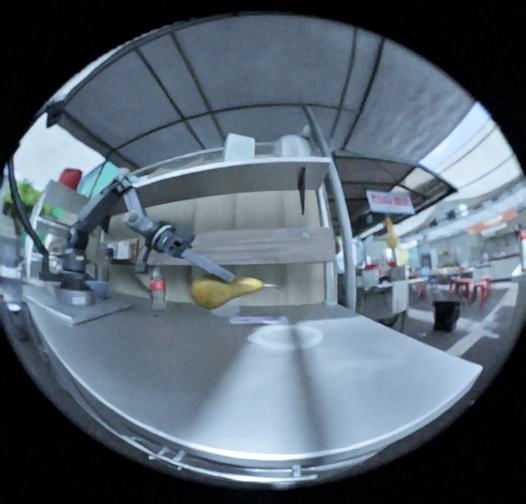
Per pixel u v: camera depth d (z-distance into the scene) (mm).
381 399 62
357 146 1442
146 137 1107
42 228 361
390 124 898
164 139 1229
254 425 58
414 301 2787
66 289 213
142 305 469
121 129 840
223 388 111
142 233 275
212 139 1408
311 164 450
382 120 888
